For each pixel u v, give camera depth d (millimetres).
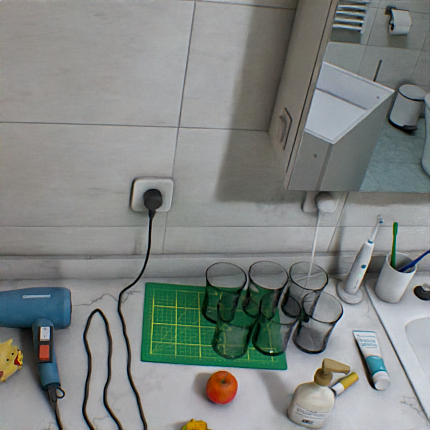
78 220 1251
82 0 963
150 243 1275
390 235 1447
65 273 1316
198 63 1072
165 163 1199
